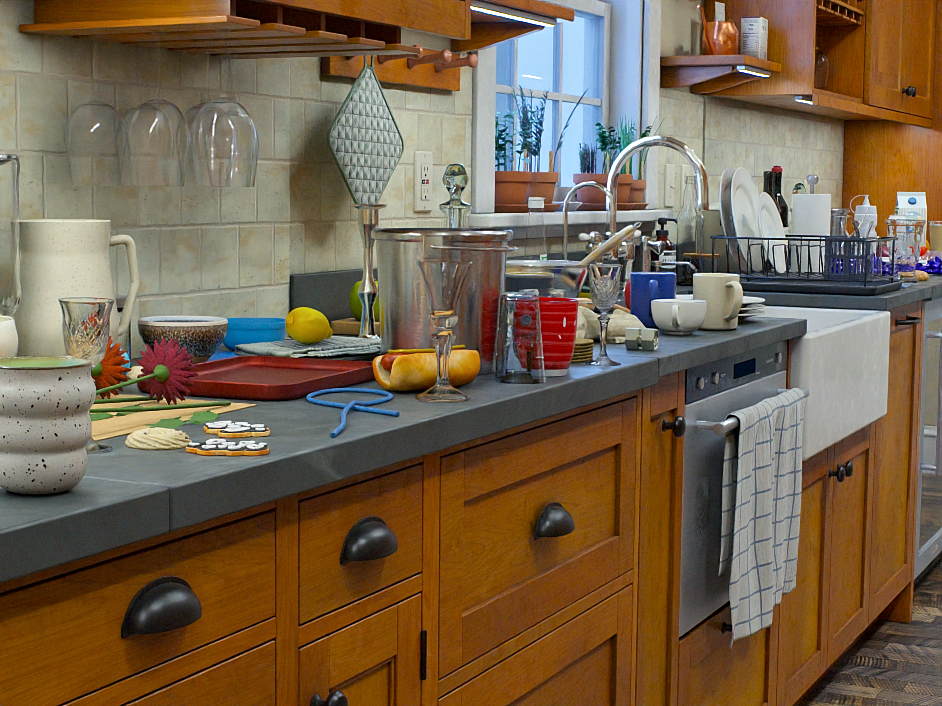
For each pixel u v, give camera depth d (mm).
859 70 4999
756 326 3009
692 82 4259
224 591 1488
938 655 4163
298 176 2718
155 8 2029
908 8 5444
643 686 2529
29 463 1294
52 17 2099
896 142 5982
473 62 3055
